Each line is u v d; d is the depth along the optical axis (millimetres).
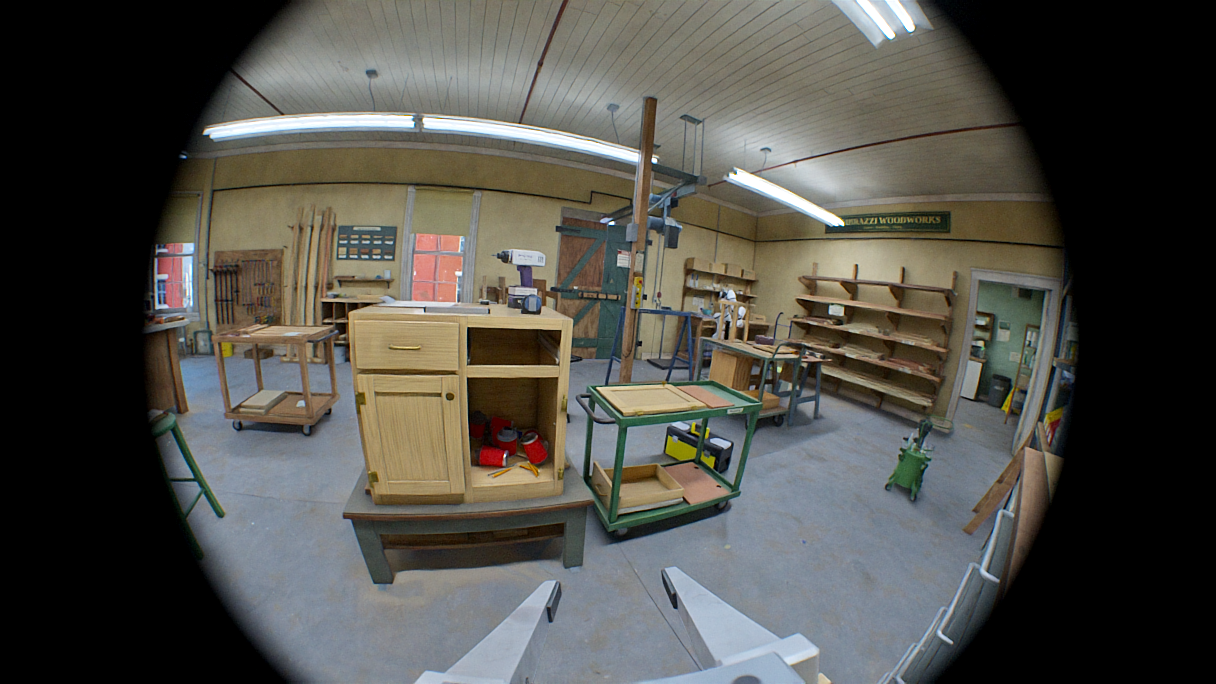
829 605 1033
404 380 936
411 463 992
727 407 1565
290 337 1734
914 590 971
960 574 950
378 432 925
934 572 1036
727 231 6149
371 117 2078
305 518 1157
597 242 5183
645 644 938
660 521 1716
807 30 1385
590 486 1783
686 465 2066
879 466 2292
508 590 1134
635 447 2618
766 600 1125
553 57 2141
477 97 2758
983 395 4546
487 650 77
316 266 3513
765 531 1615
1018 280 2075
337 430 2089
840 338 4694
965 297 2780
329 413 2281
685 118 3019
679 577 135
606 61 2183
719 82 2275
